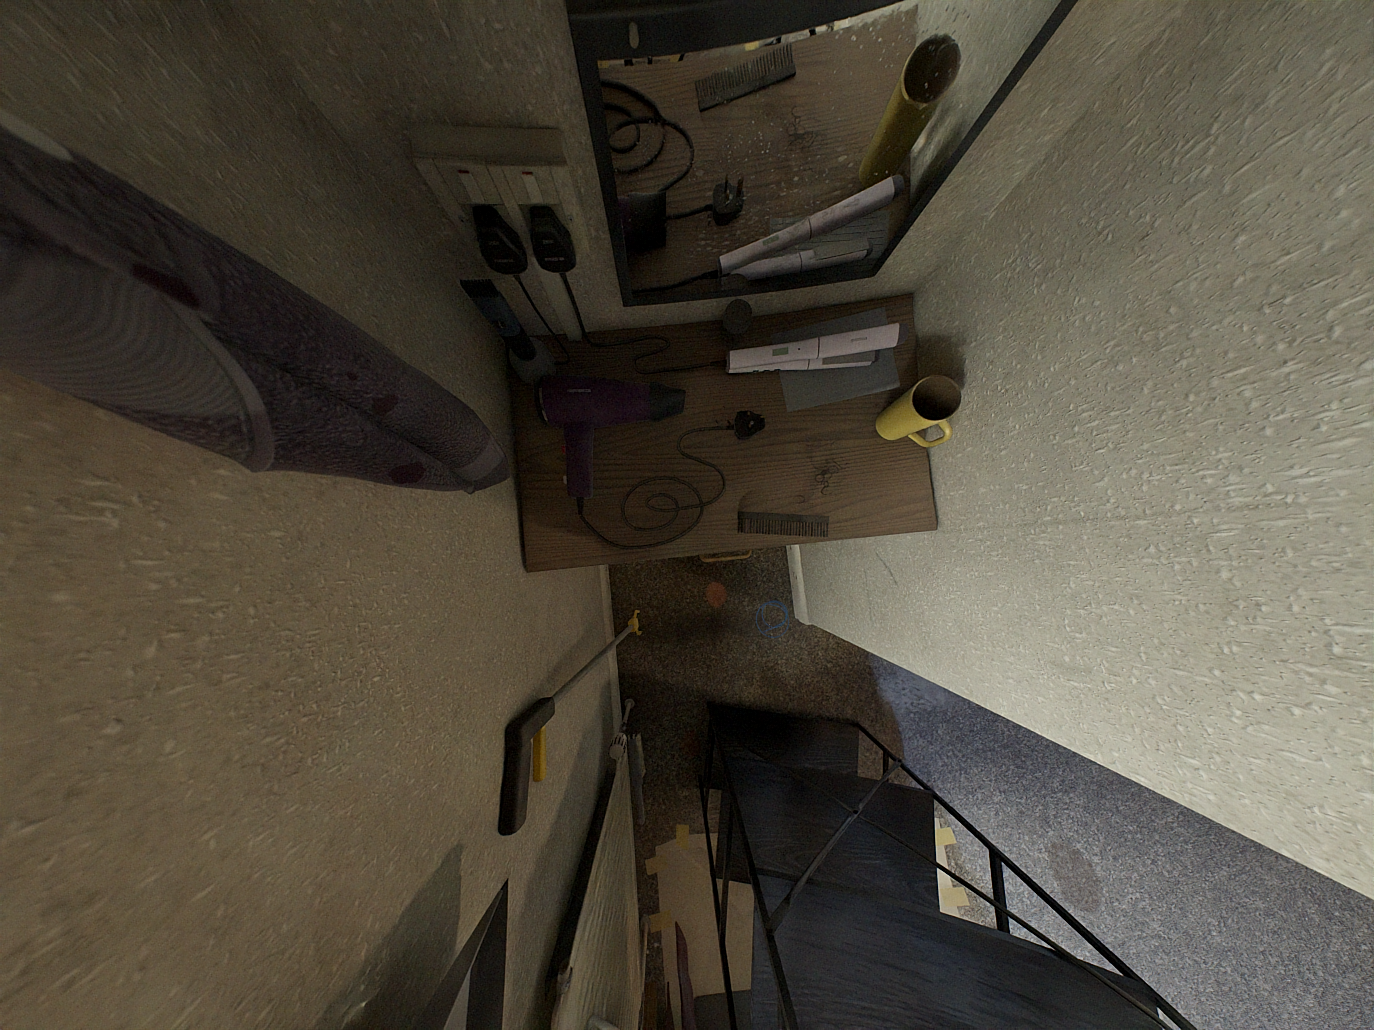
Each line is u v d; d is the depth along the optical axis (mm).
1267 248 334
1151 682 400
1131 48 400
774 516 588
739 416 578
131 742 194
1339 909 1304
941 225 511
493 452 373
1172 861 1301
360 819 289
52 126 213
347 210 349
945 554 601
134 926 201
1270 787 360
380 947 311
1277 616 336
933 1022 617
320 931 269
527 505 587
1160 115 387
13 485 177
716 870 923
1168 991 1284
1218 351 347
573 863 726
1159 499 375
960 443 554
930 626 654
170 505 208
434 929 364
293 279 287
